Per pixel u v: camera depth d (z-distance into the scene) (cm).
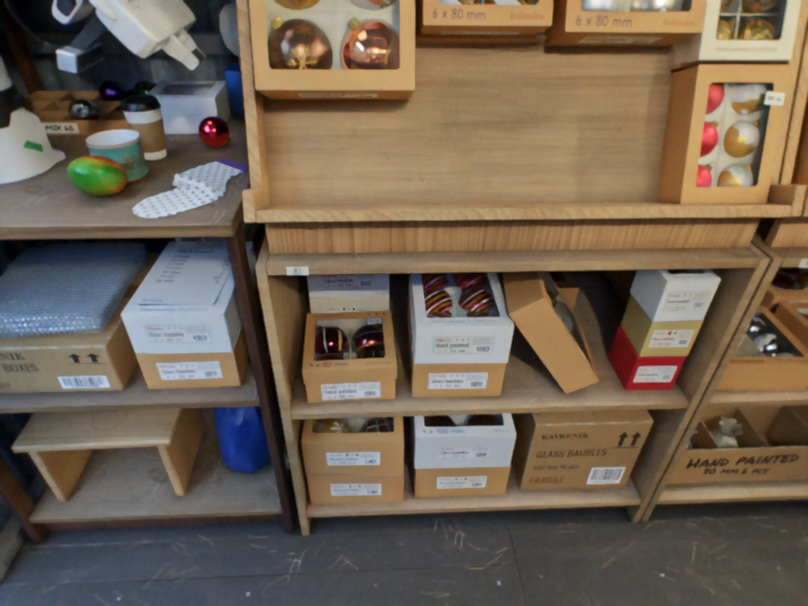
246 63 77.6
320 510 126.0
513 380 113.4
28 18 129.1
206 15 130.4
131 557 125.8
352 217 78.3
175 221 79.1
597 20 75.4
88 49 75.3
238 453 126.4
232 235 80.1
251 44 77.0
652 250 90.0
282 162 87.2
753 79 80.5
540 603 118.4
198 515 125.5
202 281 103.8
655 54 85.8
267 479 132.9
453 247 88.1
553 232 87.3
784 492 131.8
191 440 134.6
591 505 129.3
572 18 75.1
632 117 88.2
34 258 123.1
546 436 118.8
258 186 82.2
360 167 88.0
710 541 131.0
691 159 83.2
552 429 117.4
